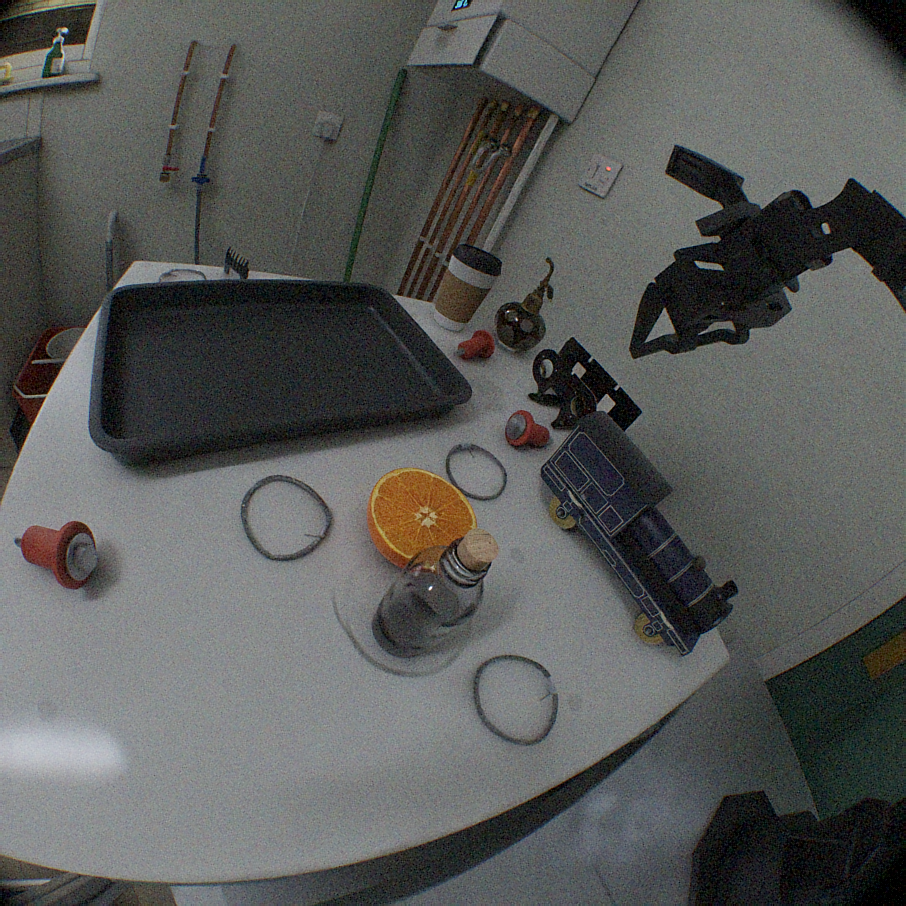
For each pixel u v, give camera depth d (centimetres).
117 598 16.0
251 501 23.6
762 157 36.1
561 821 21.4
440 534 23.8
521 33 47.1
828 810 24.2
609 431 29.4
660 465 60.8
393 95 91.0
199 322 32.4
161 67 58.6
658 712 23.3
